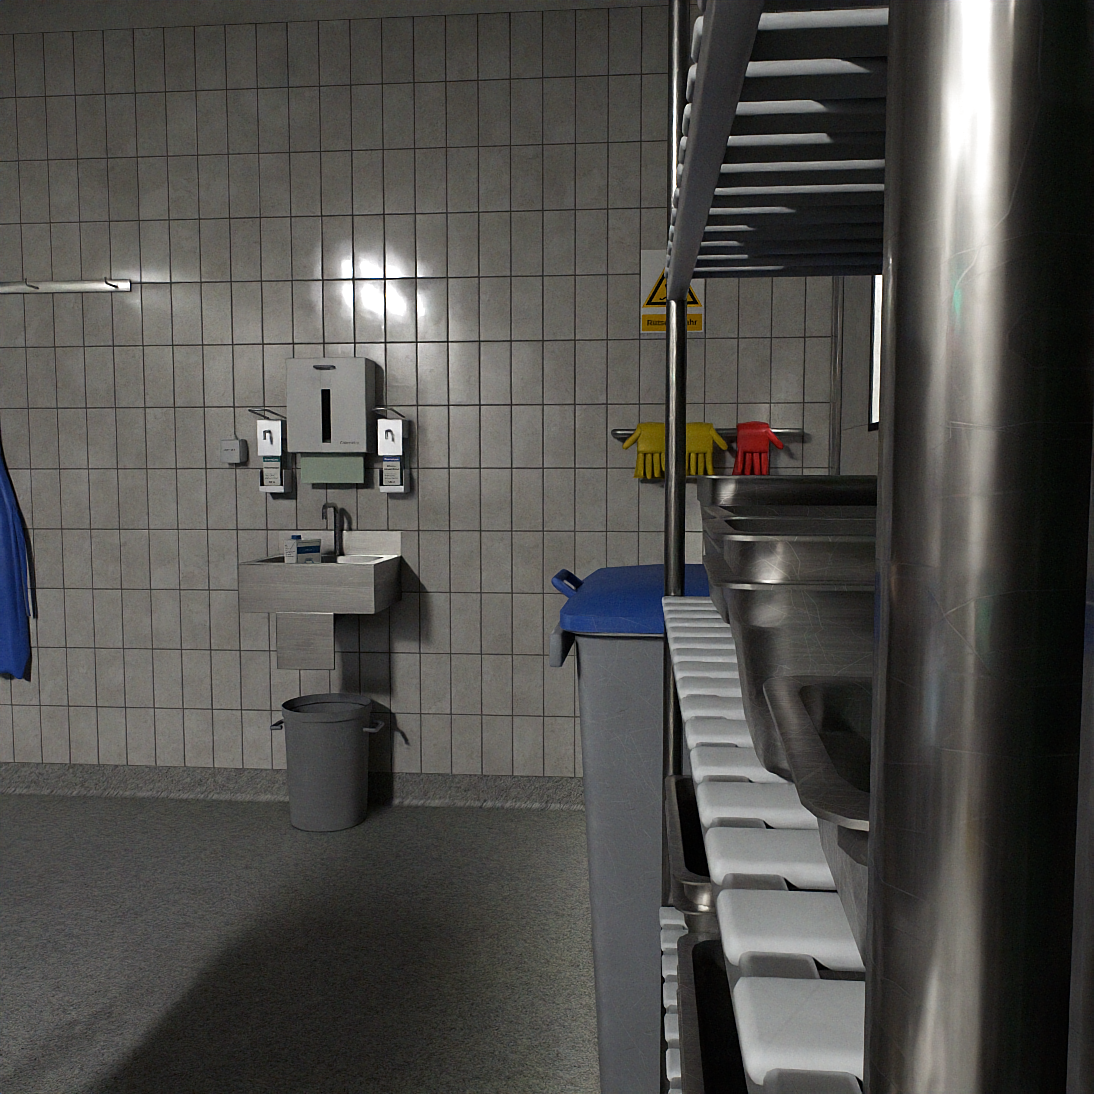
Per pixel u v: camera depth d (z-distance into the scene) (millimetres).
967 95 111
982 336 113
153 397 3267
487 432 3176
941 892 118
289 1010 2021
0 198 3264
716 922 901
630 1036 1388
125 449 3290
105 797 3369
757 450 3001
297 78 3147
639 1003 1380
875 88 603
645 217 3081
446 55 3099
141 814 3199
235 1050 1880
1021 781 114
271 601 2935
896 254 121
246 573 2936
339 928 2389
